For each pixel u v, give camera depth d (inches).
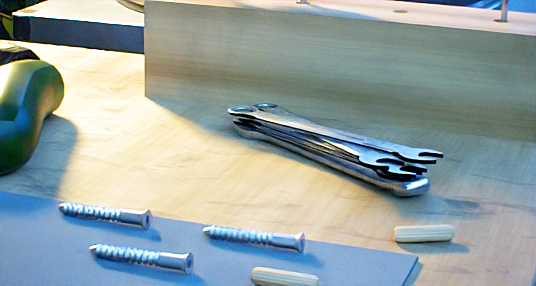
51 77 28.84
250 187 25.43
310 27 30.14
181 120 30.12
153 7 31.45
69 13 54.18
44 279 20.24
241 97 31.25
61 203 23.85
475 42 28.83
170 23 31.40
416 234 22.46
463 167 27.01
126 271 20.70
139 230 22.58
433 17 30.06
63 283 20.12
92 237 22.17
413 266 21.32
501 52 28.67
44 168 26.25
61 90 29.59
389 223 23.56
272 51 30.64
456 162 27.35
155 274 20.62
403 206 24.50
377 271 20.98
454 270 21.34
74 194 24.71
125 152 27.51
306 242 22.22
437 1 53.10
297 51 30.41
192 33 31.26
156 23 31.53
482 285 20.71
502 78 28.83
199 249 21.77
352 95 30.22
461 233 23.10
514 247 22.43
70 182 25.42
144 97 32.13
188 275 20.62
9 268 20.63
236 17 30.74
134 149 27.75
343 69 30.13
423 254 22.05
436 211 24.25
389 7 31.18
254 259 21.39
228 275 20.67
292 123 27.80
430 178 26.23
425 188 24.73
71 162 26.71
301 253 21.70
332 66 30.20
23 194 24.29
